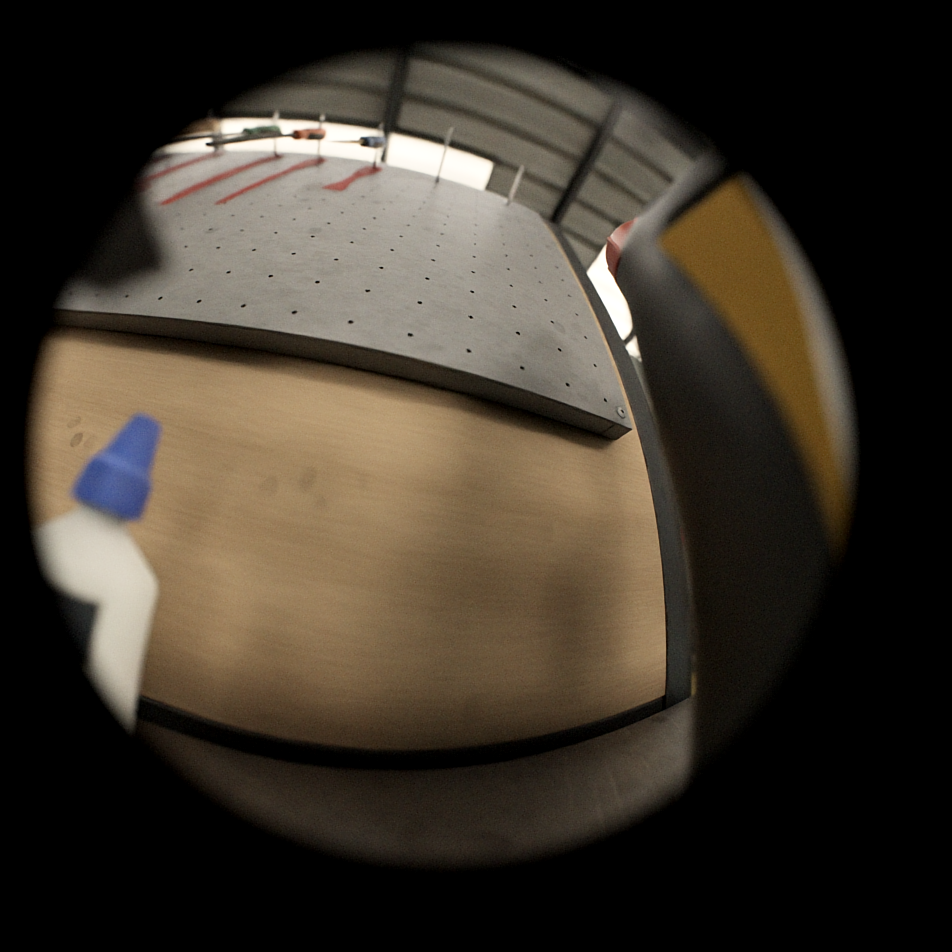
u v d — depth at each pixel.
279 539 0.111
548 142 1.089
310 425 0.139
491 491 0.152
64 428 0.087
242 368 0.141
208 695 0.072
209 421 0.122
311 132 0.246
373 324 0.153
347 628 0.104
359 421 0.148
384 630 0.108
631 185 1.174
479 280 0.210
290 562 0.109
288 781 0.052
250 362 0.144
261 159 0.280
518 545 0.143
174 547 0.093
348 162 0.334
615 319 2.333
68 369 0.098
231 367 0.139
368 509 0.130
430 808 0.052
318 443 0.136
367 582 0.115
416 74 0.792
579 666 0.120
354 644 0.102
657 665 0.130
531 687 0.110
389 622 0.110
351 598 0.110
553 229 0.467
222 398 0.129
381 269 0.182
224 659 0.081
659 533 0.176
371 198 0.255
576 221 1.518
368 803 0.051
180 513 0.100
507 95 0.864
